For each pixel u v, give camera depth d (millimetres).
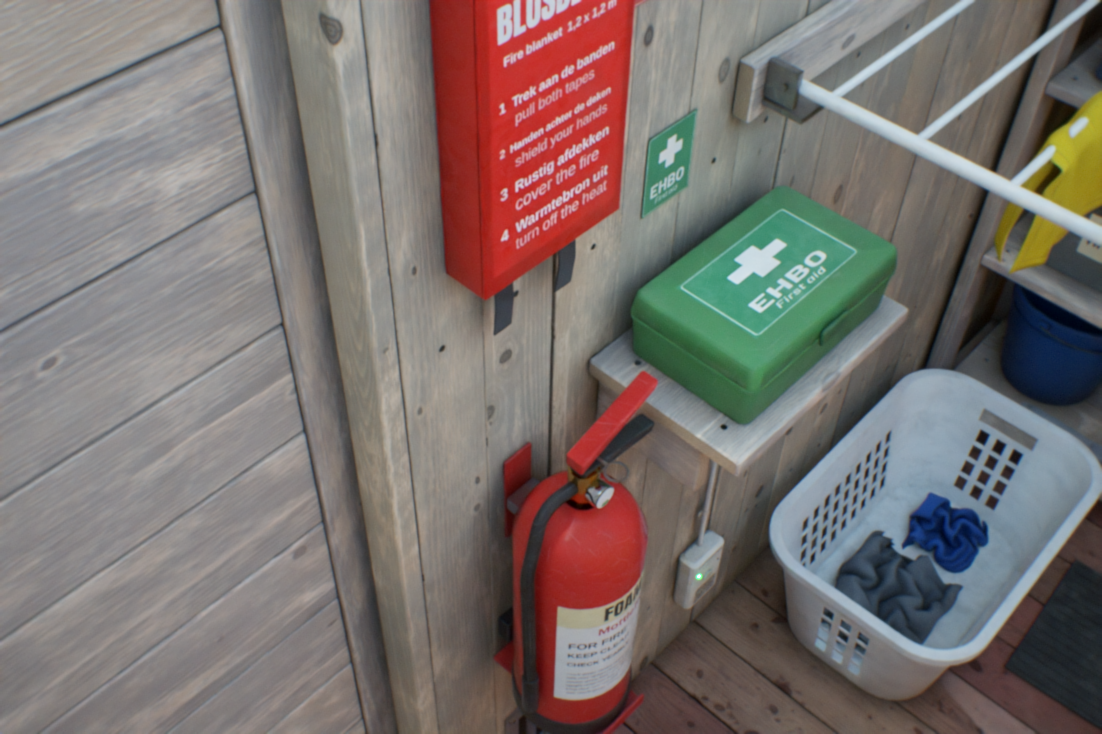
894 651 1921
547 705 1455
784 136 1404
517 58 875
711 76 1204
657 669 2131
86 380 906
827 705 2082
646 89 1126
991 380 2480
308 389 1108
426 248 1001
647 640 2044
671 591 2000
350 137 863
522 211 985
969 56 1722
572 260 1132
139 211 860
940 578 2221
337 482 1224
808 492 2071
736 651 2150
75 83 769
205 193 897
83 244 838
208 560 1138
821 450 2234
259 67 867
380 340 1020
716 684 2104
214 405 1029
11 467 896
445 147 933
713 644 2158
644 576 1857
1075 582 2261
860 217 1738
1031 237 1207
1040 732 2057
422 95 898
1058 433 2163
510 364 1205
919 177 1836
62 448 924
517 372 1224
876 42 1456
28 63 737
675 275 1287
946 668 1982
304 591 1296
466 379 1158
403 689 1483
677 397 1288
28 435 892
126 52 784
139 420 971
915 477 2393
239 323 999
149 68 803
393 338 1032
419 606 1336
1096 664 2143
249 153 912
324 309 1064
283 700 1386
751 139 1344
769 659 2140
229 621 1218
